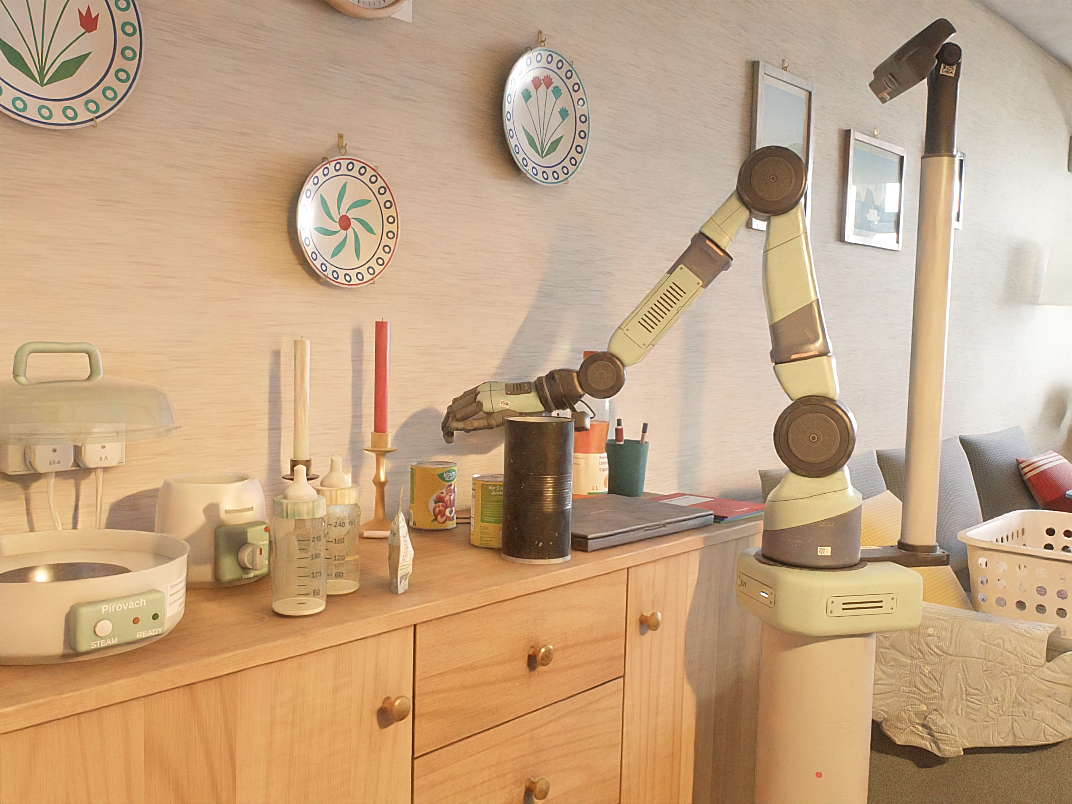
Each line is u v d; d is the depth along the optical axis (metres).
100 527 1.303
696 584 1.708
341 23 1.594
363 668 1.181
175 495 1.276
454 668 1.293
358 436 1.678
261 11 1.488
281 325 1.552
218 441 1.486
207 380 1.466
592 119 2.068
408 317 1.740
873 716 2.005
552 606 1.429
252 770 1.077
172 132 1.399
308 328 1.589
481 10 1.816
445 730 1.288
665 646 1.652
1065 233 4.623
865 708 1.538
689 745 1.729
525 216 1.941
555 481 1.448
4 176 1.242
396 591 1.274
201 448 1.467
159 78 1.380
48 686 0.926
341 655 1.155
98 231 1.333
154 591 1.029
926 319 1.580
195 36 1.414
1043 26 3.894
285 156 1.536
